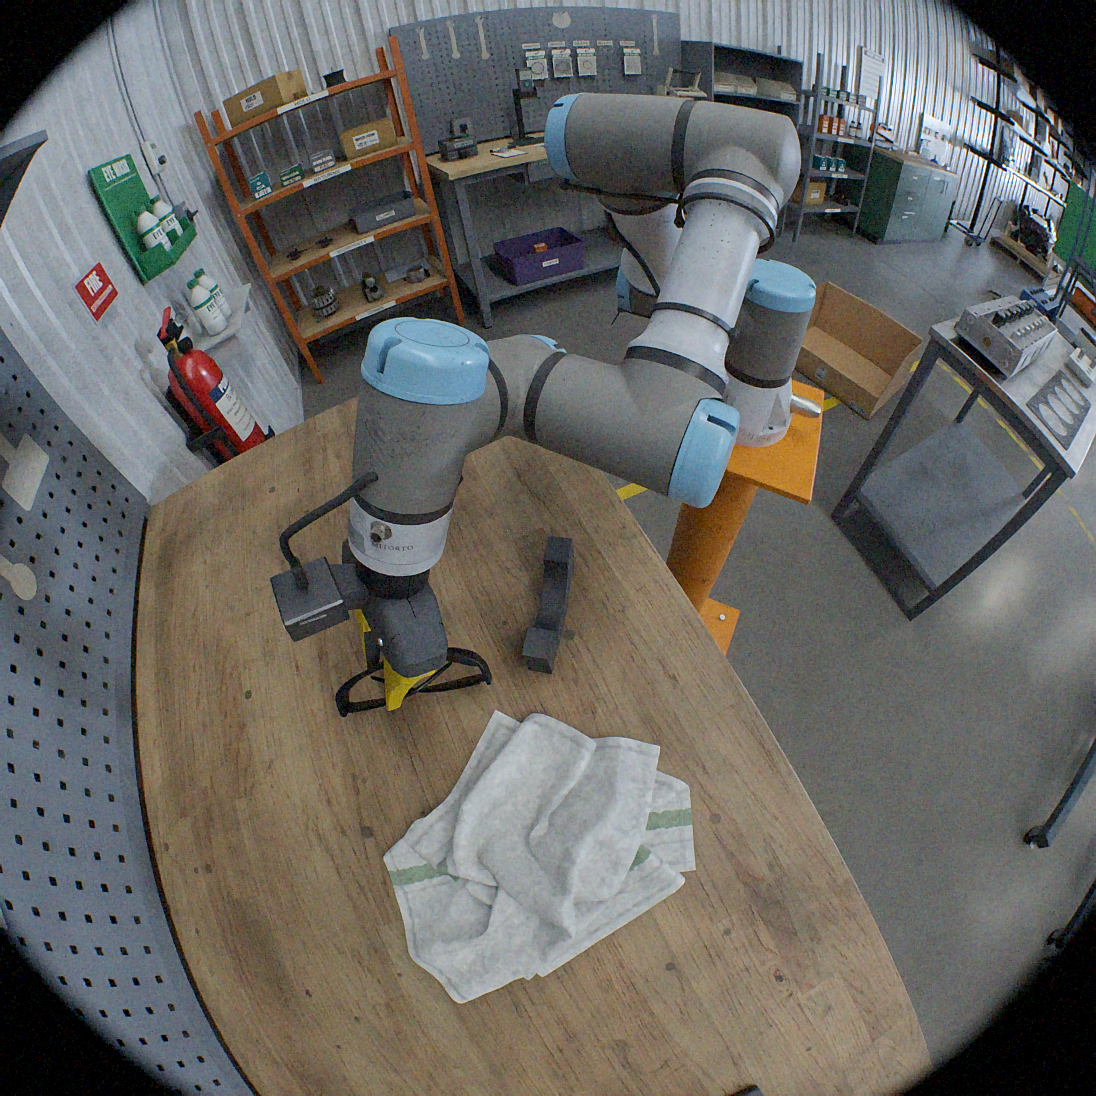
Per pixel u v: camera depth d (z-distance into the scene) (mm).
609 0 1350
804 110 2185
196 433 943
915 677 1147
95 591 445
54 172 352
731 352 473
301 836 369
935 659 1160
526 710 430
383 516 241
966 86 1728
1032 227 2521
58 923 132
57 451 420
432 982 284
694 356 224
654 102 211
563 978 282
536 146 1727
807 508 1541
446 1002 271
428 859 336
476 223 2352
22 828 167
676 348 225
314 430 692
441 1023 257
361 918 322
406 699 446
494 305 2482
